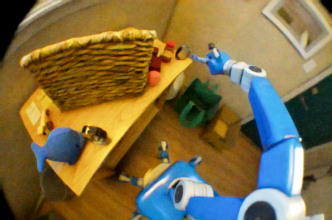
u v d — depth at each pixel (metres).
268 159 0.160
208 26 0.787
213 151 1.336
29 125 0.232
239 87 1.109
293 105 0.858
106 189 0.850
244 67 0.296
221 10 0.623
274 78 0.817
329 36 0.224
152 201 0.437
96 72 0.248
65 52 0.148
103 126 0.354
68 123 0.309
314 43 0.365
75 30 0.298
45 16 0.120
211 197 0.254
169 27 0.942
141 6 0.502
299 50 0.493
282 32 0.498
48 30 0.179
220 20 0.697
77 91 0.267
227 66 0.343
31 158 0.364
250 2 0.461
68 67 0.185
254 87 0.244
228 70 0.344
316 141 0.875
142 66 0.288
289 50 0.562
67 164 0.269
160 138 1.186
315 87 0.584
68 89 0.240
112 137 0.354
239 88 1.118
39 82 0.157
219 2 0.573
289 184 0.109
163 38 1.076
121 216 0.804
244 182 1.337
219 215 0.198
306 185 0.995
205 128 1.366
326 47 0.306
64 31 0.251
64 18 0.205
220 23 0.718
